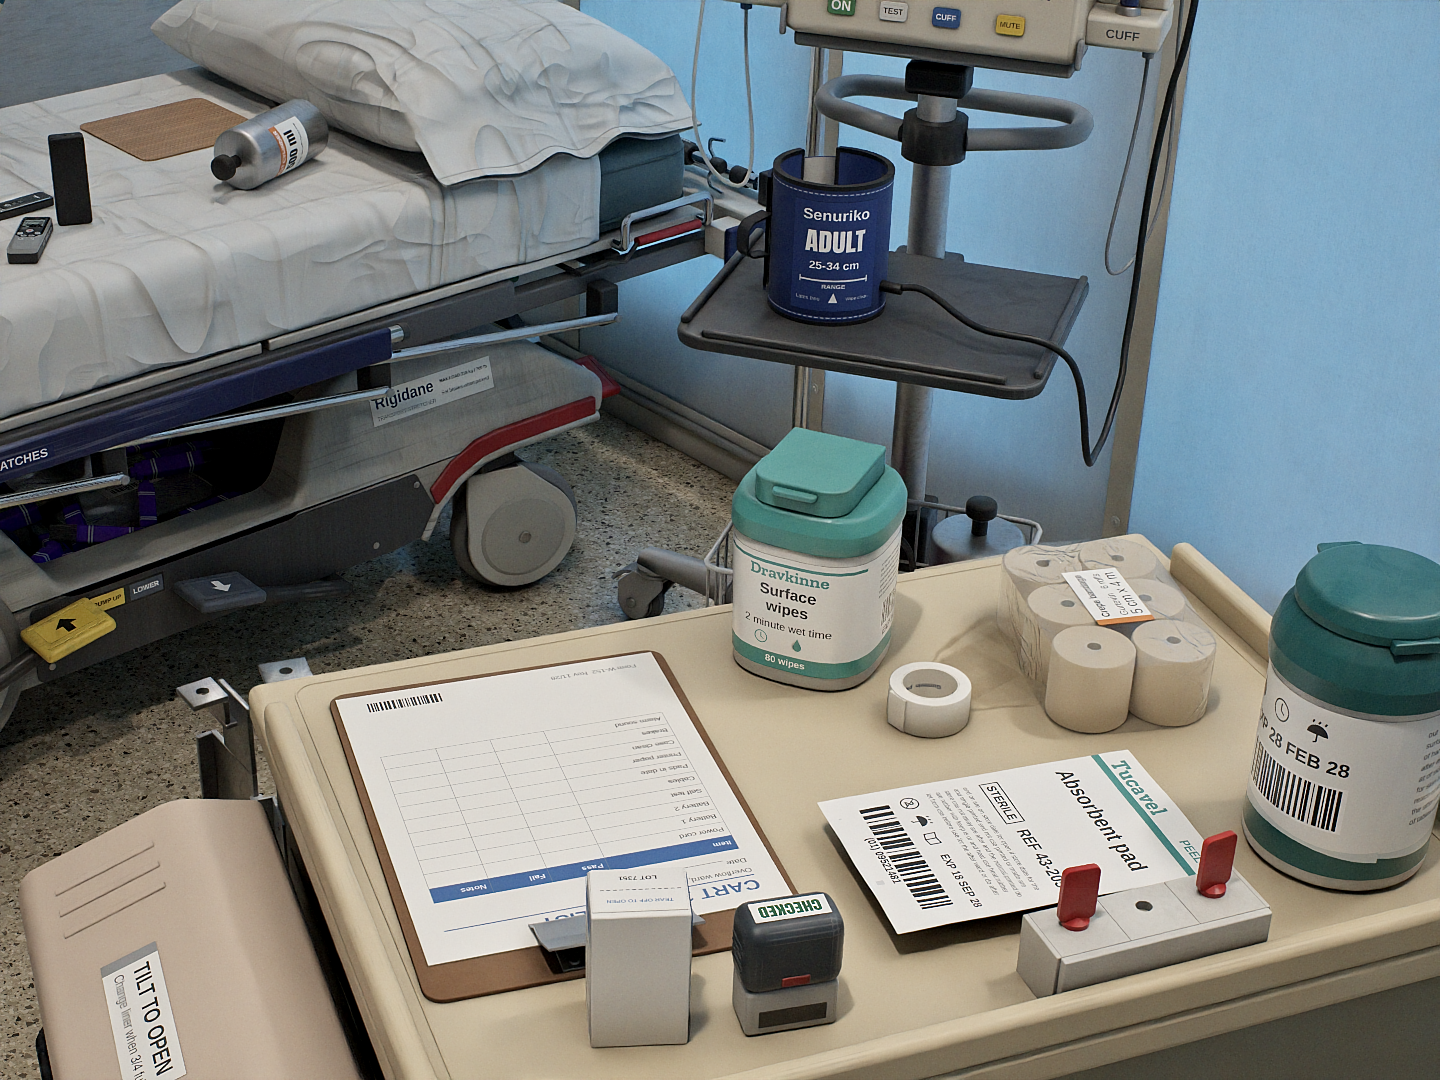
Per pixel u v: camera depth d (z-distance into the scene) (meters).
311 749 1.446
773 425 3.566
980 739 1.479
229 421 2.752
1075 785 1.403
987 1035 1.201
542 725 1.471
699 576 3.143
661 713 1.487
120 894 1.399
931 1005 1.249
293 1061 1.257
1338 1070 1.349
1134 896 1.275
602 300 3.125
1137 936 1.244
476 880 1.328
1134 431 3.007
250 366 2.801
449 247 2.957
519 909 1.305
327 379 3.010
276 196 2.888
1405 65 2.538
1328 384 2.754
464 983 1.249
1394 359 2.671
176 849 1.417
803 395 2.891
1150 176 2.117
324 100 3.041
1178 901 1.272
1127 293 2.945
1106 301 2.976
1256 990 1.266
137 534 2.908
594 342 3.853
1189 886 1.284
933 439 3.306
